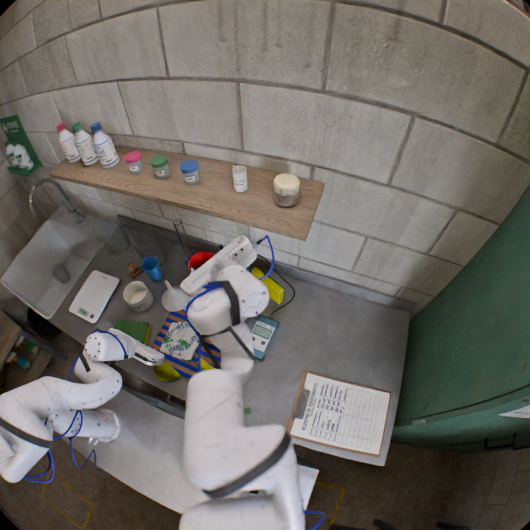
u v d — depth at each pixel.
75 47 0.541
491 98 0.374
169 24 0.465
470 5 0.246
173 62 0.549
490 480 0.912
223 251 0.661
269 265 1.091
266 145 0.679
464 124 0.445
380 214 0.725
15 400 0.350
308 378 0.867
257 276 1.005
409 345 0.997
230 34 0.463
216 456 0.273
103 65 0.588
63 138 0.717
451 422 0.584
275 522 0.257
